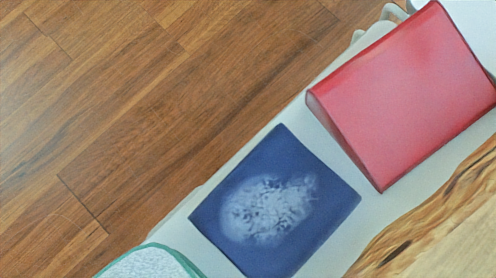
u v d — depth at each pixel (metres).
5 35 1.426
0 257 1.285
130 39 1.406
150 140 1.336
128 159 1.327
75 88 1.380
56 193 1.316
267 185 0.602
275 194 0.575
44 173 1.330
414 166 0.613
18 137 1.356
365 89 0.599
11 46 1.418
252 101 1.348
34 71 1.397
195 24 1.407
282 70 1.364
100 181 1.318
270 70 1.365
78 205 1.306
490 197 0.521
